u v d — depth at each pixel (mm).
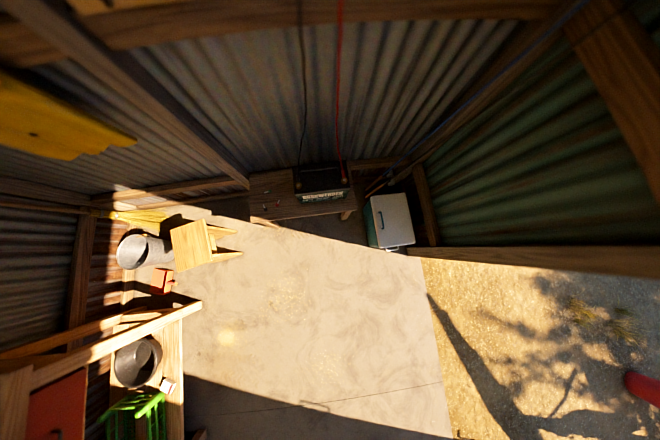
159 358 979
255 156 958
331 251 1361
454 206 890
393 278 1324
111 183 972
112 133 509
